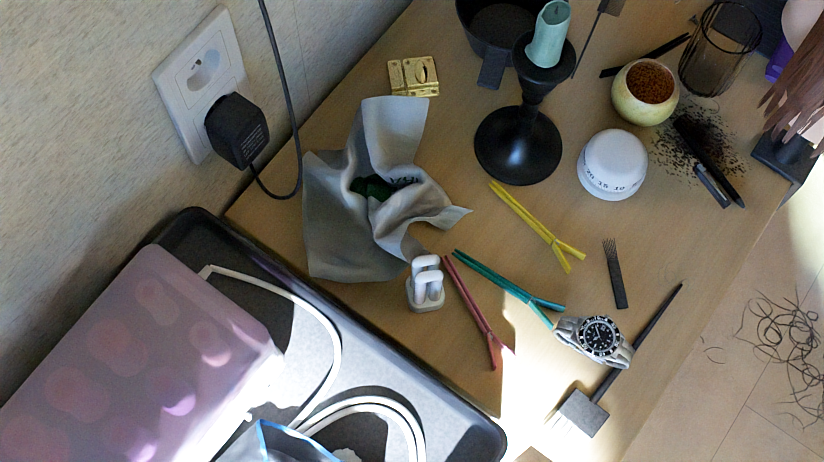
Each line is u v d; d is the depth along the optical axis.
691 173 0.939
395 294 0.886
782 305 1.678
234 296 0.824
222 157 0.817
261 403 0.787
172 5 0.643
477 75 0.982
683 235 0.913
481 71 0.916
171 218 0.848
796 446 1.577
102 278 0.798
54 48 0.559
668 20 1.014
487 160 0.934
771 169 0.943
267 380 0.762
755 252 1.719
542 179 0.929
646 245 0.908
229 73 0.760
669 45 0.994
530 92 0.811
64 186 0.660
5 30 0.511
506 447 0.743
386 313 0.878
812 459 1.568
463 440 0.777
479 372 0.857
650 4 1.022
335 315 0.795
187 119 0.744
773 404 1.606
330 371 0.798
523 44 0.786
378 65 0.985
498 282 0.880
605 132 0.908
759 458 1.569
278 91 0.886
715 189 0.921
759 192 0.933
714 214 0.922
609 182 0.895
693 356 1.640
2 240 0.631
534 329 0.874
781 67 0.947
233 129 0.760
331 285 0.889
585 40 1.001
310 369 0.799
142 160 0.738
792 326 1.662
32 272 0.690
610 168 0.891
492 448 0.773
